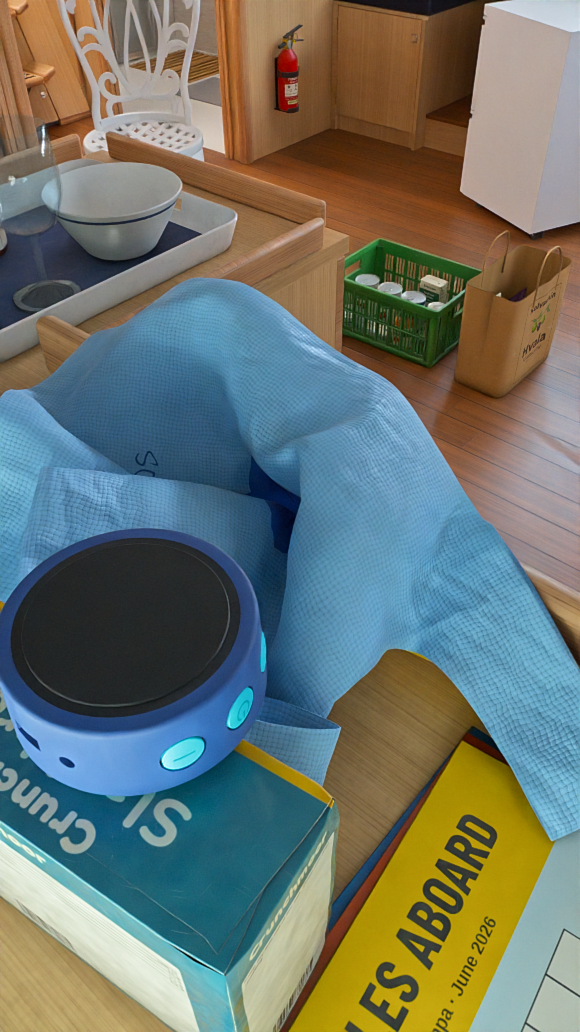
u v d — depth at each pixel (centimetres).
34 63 373.6
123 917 21.6
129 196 91.3
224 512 41.9
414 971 31.0
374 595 38.3
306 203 92.1
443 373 231.4
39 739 22.2
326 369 45.1
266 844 22.4
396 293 241.3
